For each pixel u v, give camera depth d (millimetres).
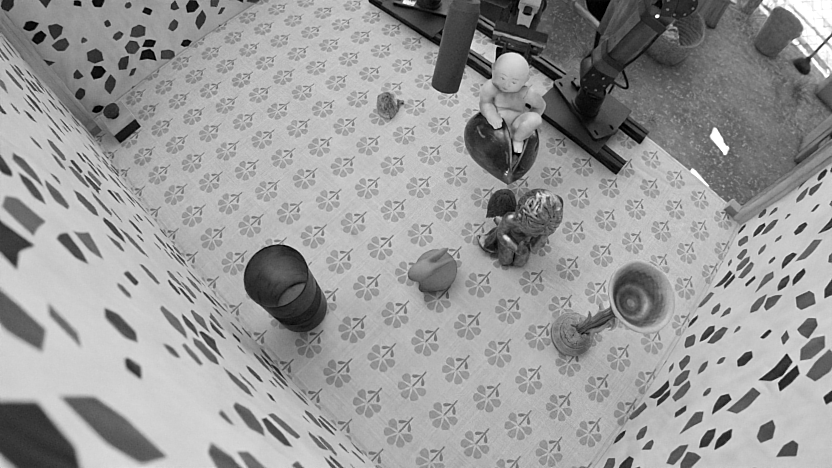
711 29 2465
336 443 601
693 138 2088
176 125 986
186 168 942
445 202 932
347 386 784
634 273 605
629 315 598
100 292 263
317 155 965
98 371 180
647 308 600
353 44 1099
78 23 793
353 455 630
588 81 892
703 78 2271
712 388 583
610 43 817
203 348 406
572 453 750
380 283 860
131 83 1017
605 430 767
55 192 328
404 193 937
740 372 543
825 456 303
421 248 891
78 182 446
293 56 1078
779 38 2260
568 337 786
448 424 765
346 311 836
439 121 1012
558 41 2292
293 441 404
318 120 1001
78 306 213
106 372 187
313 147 972
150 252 553
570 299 863
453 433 759
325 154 966
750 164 2052
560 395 790
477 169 967
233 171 942
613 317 654
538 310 852
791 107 2254
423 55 1092
